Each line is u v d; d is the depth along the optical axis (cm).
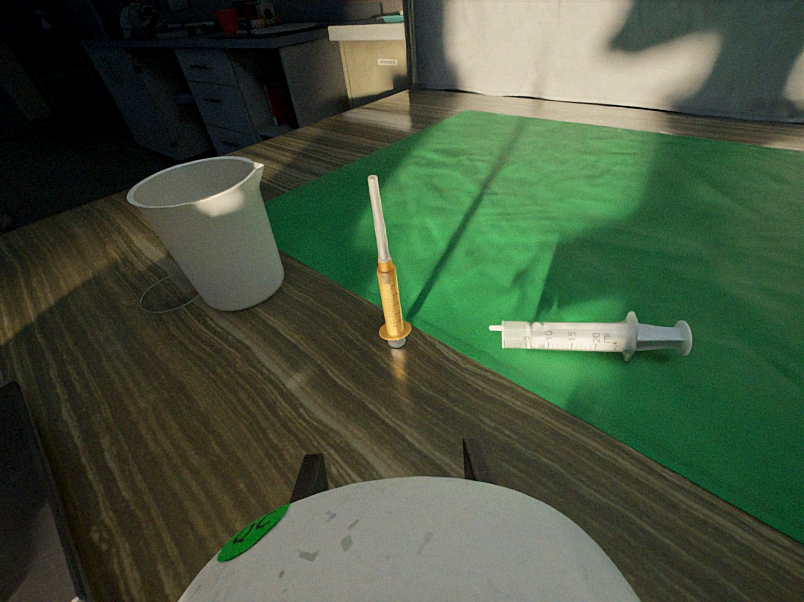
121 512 22.0
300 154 68.9
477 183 52.4
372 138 72.4
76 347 33.6
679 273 33.9
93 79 413.7
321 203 51.9
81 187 275.9
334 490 5.9
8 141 409.5
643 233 39.3
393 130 75.2
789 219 38.9
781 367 25.5
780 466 20.7
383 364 28.9
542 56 79.7
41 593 15.4
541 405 25.0
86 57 437.7
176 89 257.7
